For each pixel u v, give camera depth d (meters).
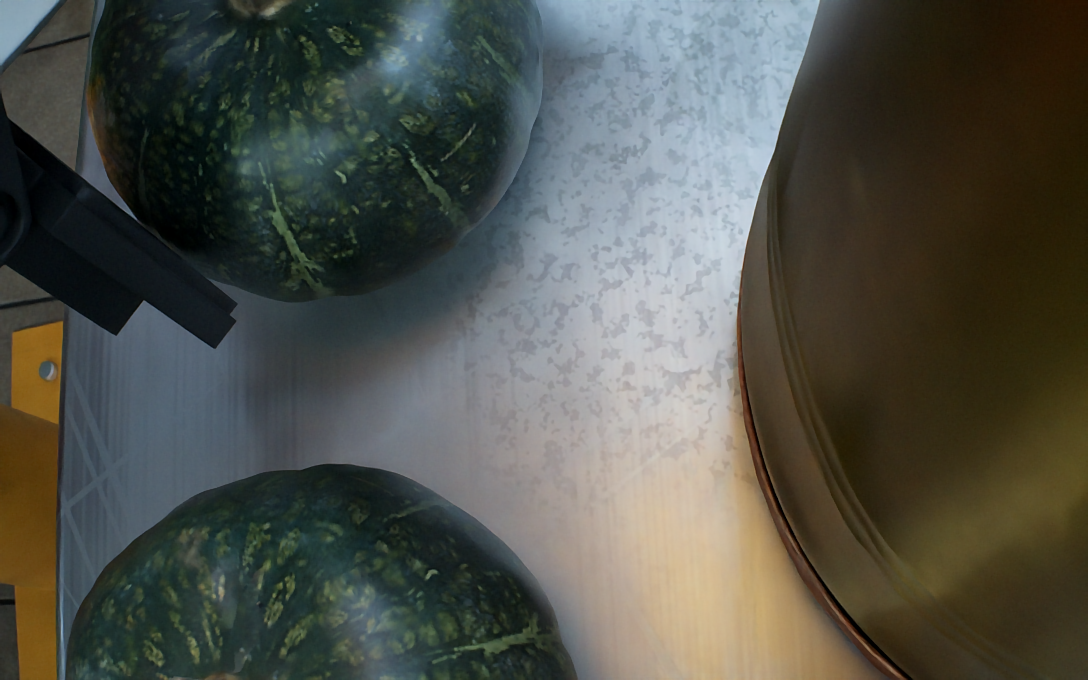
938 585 0.103
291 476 0.155
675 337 0.187
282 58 0.157
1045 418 0.067
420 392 0.193
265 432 0.197
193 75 0.158
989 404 0.073
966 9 0.055
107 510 0.200
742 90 0.195
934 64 0.061
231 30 0.160
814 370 0.111
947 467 0.085
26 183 0.132
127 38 0.162
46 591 1.041
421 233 0.169
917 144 0.067
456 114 0.160
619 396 0.186
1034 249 0.058
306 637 0.137
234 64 0.158
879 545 0.112
